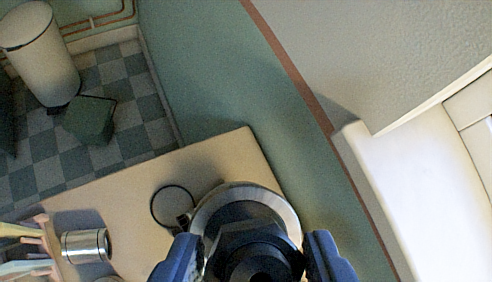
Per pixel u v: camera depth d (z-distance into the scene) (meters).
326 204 0.370
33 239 0.290
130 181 0.404
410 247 0.219
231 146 0.474
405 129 0.275
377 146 0.252
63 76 1.098
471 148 0.293
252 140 0.489
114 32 1.402
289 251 0.092
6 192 1.008
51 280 0.299
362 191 0.251
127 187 0.399
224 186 0.140
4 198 0.994
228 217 0.131
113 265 0.349
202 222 0.130
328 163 0.336
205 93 0.699
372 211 0.246
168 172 0.427
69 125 1.044
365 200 0.251
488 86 0.246
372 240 0.300
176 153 0.442
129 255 0.362
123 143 1.284
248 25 0.389
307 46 0.293
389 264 0.282
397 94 0.210
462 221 0.252
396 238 0.225
